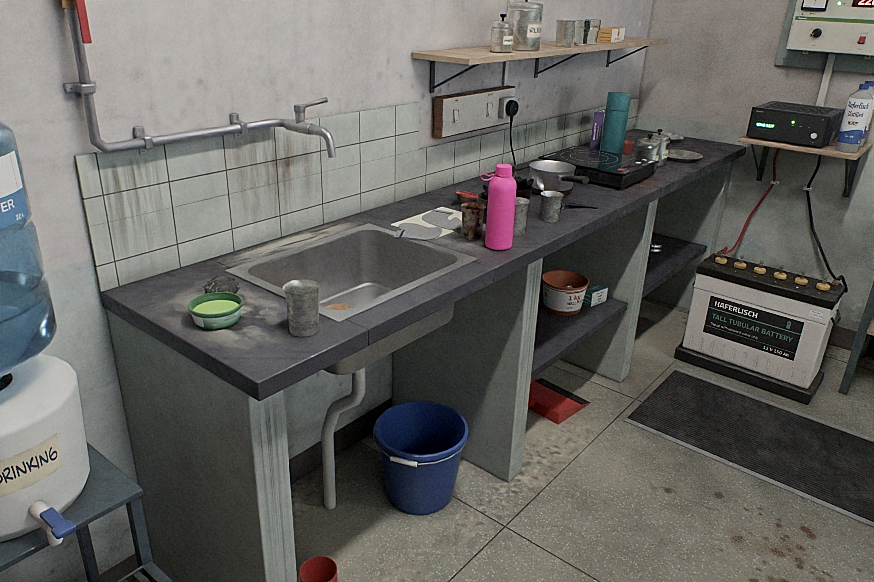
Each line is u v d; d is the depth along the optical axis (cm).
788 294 262.4
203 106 156.1
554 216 201.4
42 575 158.1
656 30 324.1
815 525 208.4
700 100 320.9
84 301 147.3
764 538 202.7
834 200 297.7
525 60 252.3
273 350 127.6
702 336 290.3
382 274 193.4
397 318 143.1
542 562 191.4
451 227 193.3
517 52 213.8
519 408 211.5
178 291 149.9
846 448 244.2
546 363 222.6
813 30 270.5
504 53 209.3
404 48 201.3
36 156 131.7
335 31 179.6
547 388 273.3
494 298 201.3
